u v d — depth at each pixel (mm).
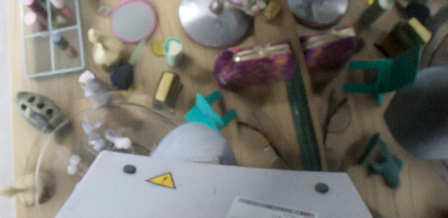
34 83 641
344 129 290
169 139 377
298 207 106
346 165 285
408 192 173
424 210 151
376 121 226
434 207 140
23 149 606
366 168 242
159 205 123
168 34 577
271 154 451
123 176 146
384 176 210
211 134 308
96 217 119
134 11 603
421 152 161
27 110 584
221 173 139
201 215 113
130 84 561
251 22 526
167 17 587
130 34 592
